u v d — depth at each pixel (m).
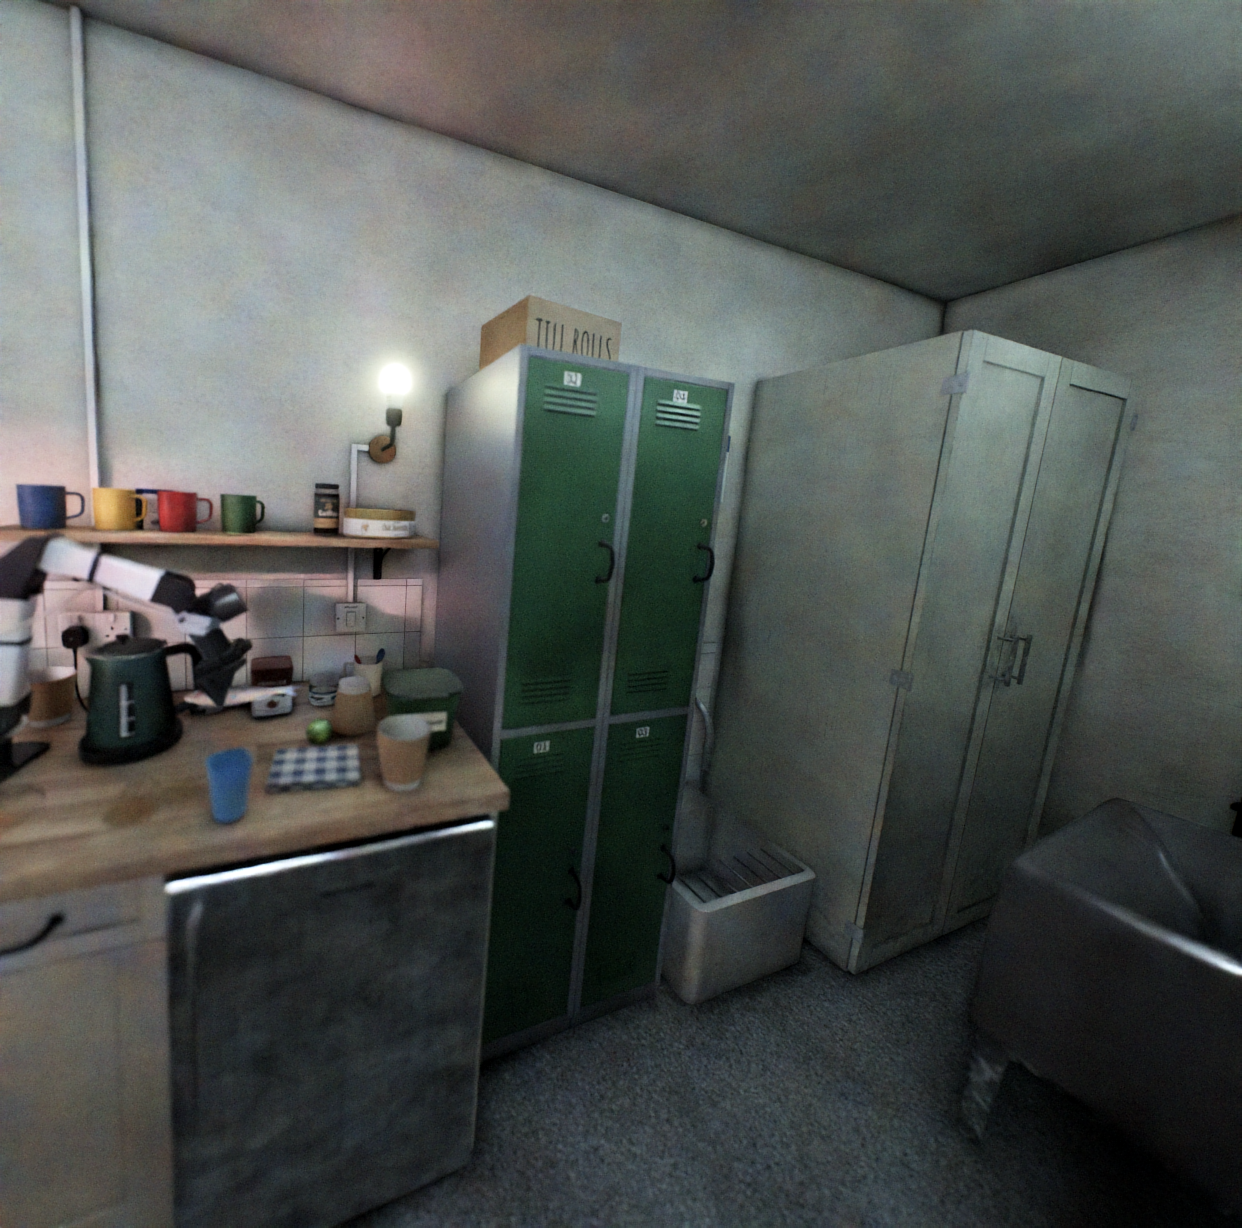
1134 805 1.218
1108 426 1.491
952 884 1.546
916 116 1.121
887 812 1.355
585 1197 0.937
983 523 1.330
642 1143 1.022
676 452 1.086
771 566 1.668
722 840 1.715
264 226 1.139
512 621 1.002
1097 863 1.010
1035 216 1.452
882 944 1.453
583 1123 1.051
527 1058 1.171
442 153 1.253
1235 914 1.024
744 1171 0.986
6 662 0.790
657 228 1.502
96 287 1.048
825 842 1.494
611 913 1.220
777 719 1.643
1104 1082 0.876
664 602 1.136
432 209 1.264
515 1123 1.045
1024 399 1.314
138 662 0.889
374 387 1.277
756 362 1.715
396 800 0.807
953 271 1.782
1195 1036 0.791
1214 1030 0.776
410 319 1.284
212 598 0.905
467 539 1.182
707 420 1.103
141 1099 0.745
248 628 1.246
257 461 1.205
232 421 1.174
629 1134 1.036
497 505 1.016
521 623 1.010
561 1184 0.954
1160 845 1.120
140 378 1.098
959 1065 1.201
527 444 0.956
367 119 1.182
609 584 1.074
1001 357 1.238
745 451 1.756
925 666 1.331
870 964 1.440
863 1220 0.925
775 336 1.728
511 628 1.003
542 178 1.354
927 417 1.265
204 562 1.196
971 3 0.876
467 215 1.297
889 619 1.341
